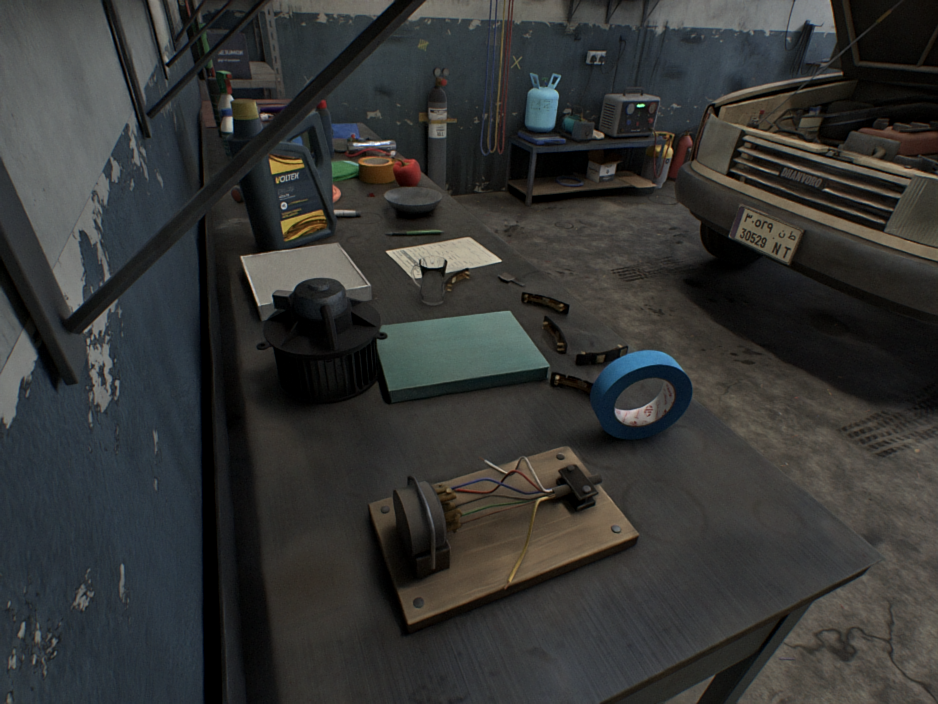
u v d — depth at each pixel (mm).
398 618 468
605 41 4141
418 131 3943
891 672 1317
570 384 749
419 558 463
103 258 330
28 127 251
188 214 213
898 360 2532
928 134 2255
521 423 692
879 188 1975
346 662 435
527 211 4104
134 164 500
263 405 699
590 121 4058
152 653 270
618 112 4164
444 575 485
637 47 4276
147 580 286
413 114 3862
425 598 466
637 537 533
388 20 204
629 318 2761
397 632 458
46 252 241
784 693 1266
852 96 2991
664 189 4769
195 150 1408
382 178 1538
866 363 2498
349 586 491
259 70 2944
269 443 641
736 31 4561
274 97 3452
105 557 236
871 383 2362
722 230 2667
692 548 542
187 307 652
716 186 2554
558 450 627
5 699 146
